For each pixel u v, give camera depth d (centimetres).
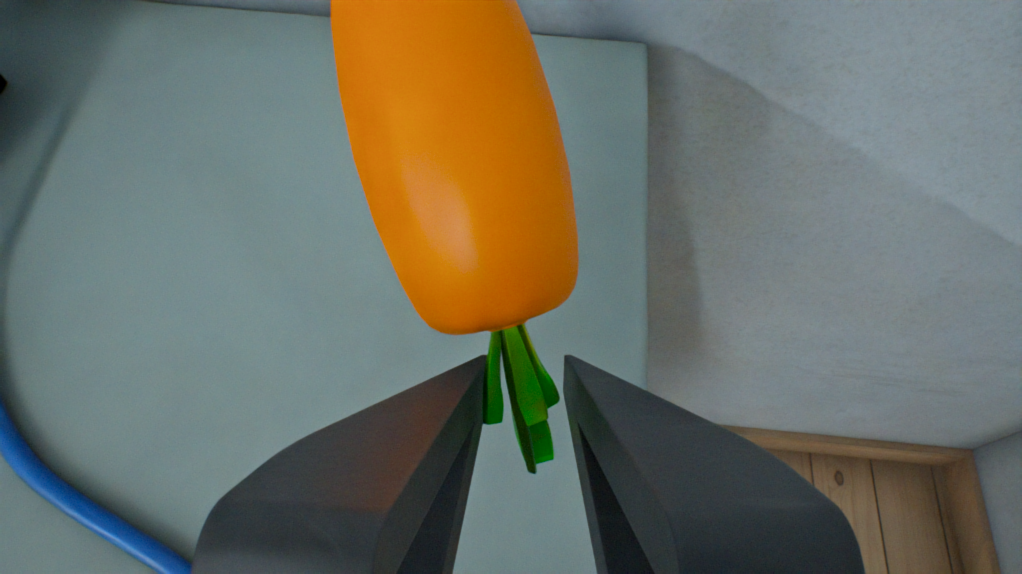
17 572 23.2
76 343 27.2
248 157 31.9
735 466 8.3
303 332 27.7
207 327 27.7
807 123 42.4
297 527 7.0
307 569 6.8
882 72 38.2
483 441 25.6
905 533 98.7
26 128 32.5
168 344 27.3
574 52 35.7
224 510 7.1
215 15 36.5
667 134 44.5
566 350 27.5
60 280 28.6
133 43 35.3
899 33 35.8
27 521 24.0
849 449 100.7
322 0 37.4
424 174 11.4
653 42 37.8
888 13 34.7
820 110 41.3
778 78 39.3
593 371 12.8
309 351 27.3
